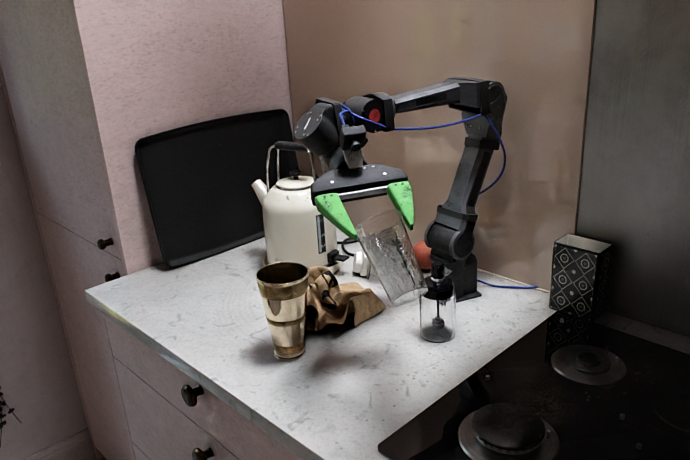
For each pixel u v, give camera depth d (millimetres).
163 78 1416
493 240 1333
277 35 1608
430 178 1409
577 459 818
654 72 1006
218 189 1553
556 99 1137
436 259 1242
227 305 1293
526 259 1286
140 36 1357
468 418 902
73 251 1707
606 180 1117
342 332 1167
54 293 1967
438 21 1271
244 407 986
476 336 1129
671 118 1008
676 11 958
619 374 981
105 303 1331
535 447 822
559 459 820
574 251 1134
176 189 1475
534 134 1190
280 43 1621
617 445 838
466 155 1215
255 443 1046
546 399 938
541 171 1202
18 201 1829
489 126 1172
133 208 1437
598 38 1054
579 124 1120
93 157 1408
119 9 1312
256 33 1562
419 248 1375
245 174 1604
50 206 1738
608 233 1144
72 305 1863
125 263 1455
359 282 1361
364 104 998
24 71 1570
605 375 980
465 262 1247
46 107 1532
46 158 1643
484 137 1189
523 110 1192
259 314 1249
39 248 1903
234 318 1239
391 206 1526
